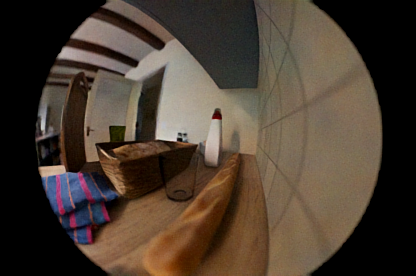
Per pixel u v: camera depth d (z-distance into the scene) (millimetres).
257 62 386
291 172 98
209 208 116
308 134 69
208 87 868
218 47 324
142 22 501
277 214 94
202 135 900
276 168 167
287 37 55
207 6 103
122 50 951
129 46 935
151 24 616
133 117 1543
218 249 69
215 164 407
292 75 88
